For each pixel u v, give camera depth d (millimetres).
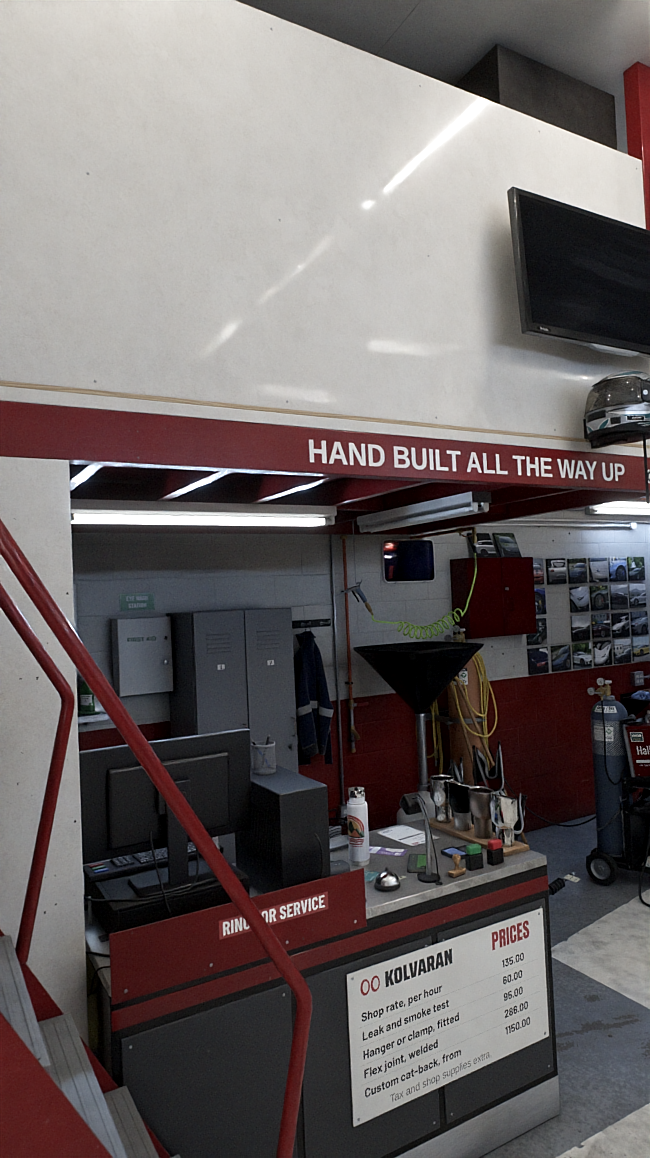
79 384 2050
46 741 1956
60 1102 1211
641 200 3318
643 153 3328
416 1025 2270
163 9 2225
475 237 2810
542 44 3214
